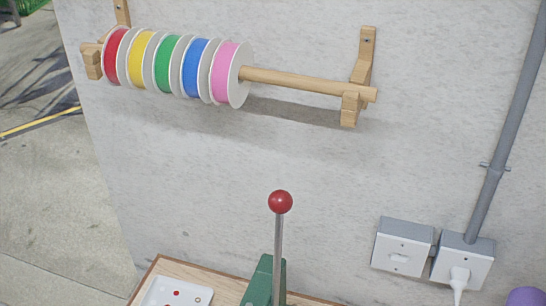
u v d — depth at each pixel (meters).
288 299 0.976
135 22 0.711
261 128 0.767
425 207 0.763
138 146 0.888
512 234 0.740
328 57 0.650
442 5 0.555
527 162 0.650
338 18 0.610
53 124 2.620
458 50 0.584
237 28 0.665
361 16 0.598
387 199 0.778
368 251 0.871
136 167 0.929
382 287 0.926
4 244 1.995
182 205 0.957
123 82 0.642
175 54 0.603
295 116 0.731
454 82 0.613
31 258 1.944
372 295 0.952
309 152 0.767
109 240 2.023
